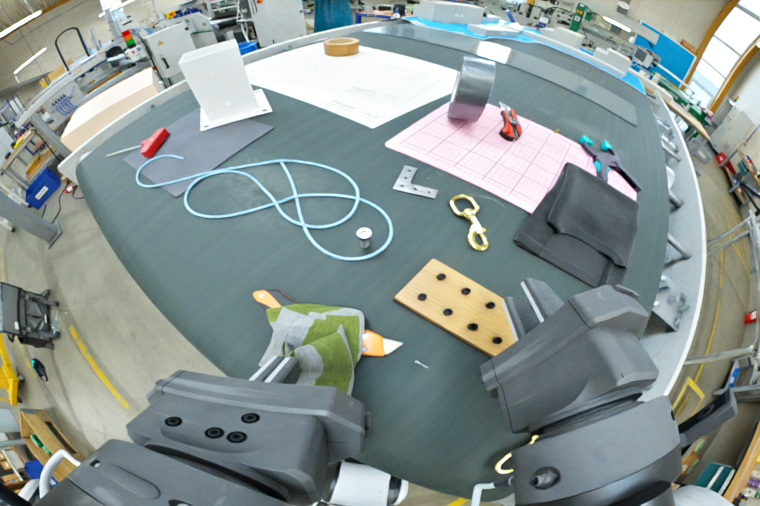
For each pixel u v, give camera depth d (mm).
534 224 346
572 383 94
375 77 546
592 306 108
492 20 1075
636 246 341
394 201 371
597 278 313
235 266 327
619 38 1659
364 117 462
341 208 366
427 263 330
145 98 717
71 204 1426
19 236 1304
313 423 93
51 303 1008
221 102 423
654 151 478
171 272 321
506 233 349
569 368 101
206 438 71
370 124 452
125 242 345
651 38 1259
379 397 257
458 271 325
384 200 372
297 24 1779
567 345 110
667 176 453
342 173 389
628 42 1600
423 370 271
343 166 402
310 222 356
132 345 1004
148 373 946
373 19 3415
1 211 696
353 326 263
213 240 344
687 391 743
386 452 225
